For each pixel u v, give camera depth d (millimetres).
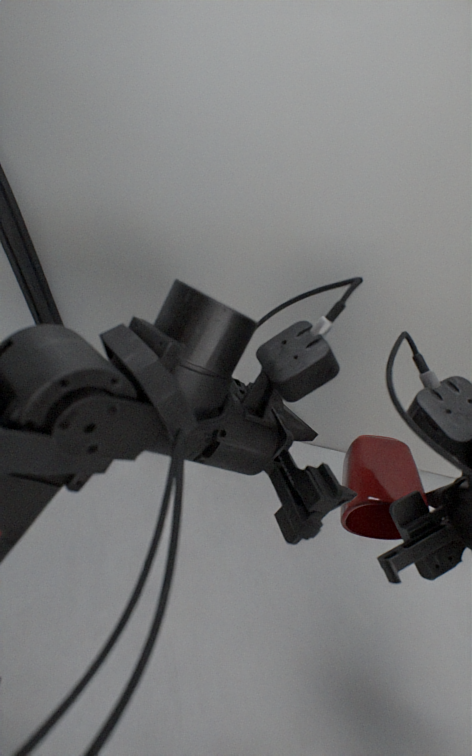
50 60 621
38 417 193
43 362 201
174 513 209
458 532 297
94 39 583
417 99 492
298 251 647
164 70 568
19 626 633
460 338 638
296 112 539
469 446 283
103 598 655
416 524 312
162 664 579
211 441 290
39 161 720
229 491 804
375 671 562
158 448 266
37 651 606
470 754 517
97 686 567
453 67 471
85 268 827
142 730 532
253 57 524
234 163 604
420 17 463
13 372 204
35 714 557
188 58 551
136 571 687
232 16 513
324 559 686
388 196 558
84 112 642
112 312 872
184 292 244
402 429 781
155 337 241
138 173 667
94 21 573
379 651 579
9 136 715
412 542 305
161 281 778
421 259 590
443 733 524
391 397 251
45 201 765
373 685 551
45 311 895
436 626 601
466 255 567
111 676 574
